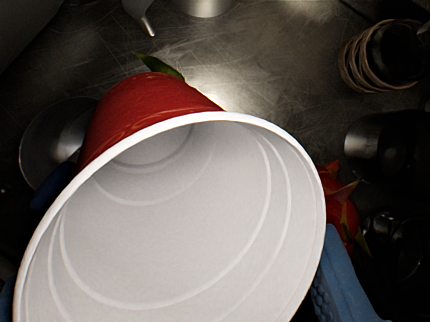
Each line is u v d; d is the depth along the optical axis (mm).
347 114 474
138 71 432
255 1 488
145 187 184
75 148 395
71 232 123
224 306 127
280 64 472
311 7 503
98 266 129
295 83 470
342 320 107
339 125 468
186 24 459
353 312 109
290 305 121
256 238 141
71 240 121
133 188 181
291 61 476
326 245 128
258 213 144
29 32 394
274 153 129
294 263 126
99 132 131
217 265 140
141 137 94
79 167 120
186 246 151
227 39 466
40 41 418
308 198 125
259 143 139
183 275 139
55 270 105
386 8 468
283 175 132
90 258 128
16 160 382
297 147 114
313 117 463
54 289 102
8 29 352
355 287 116
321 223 122
